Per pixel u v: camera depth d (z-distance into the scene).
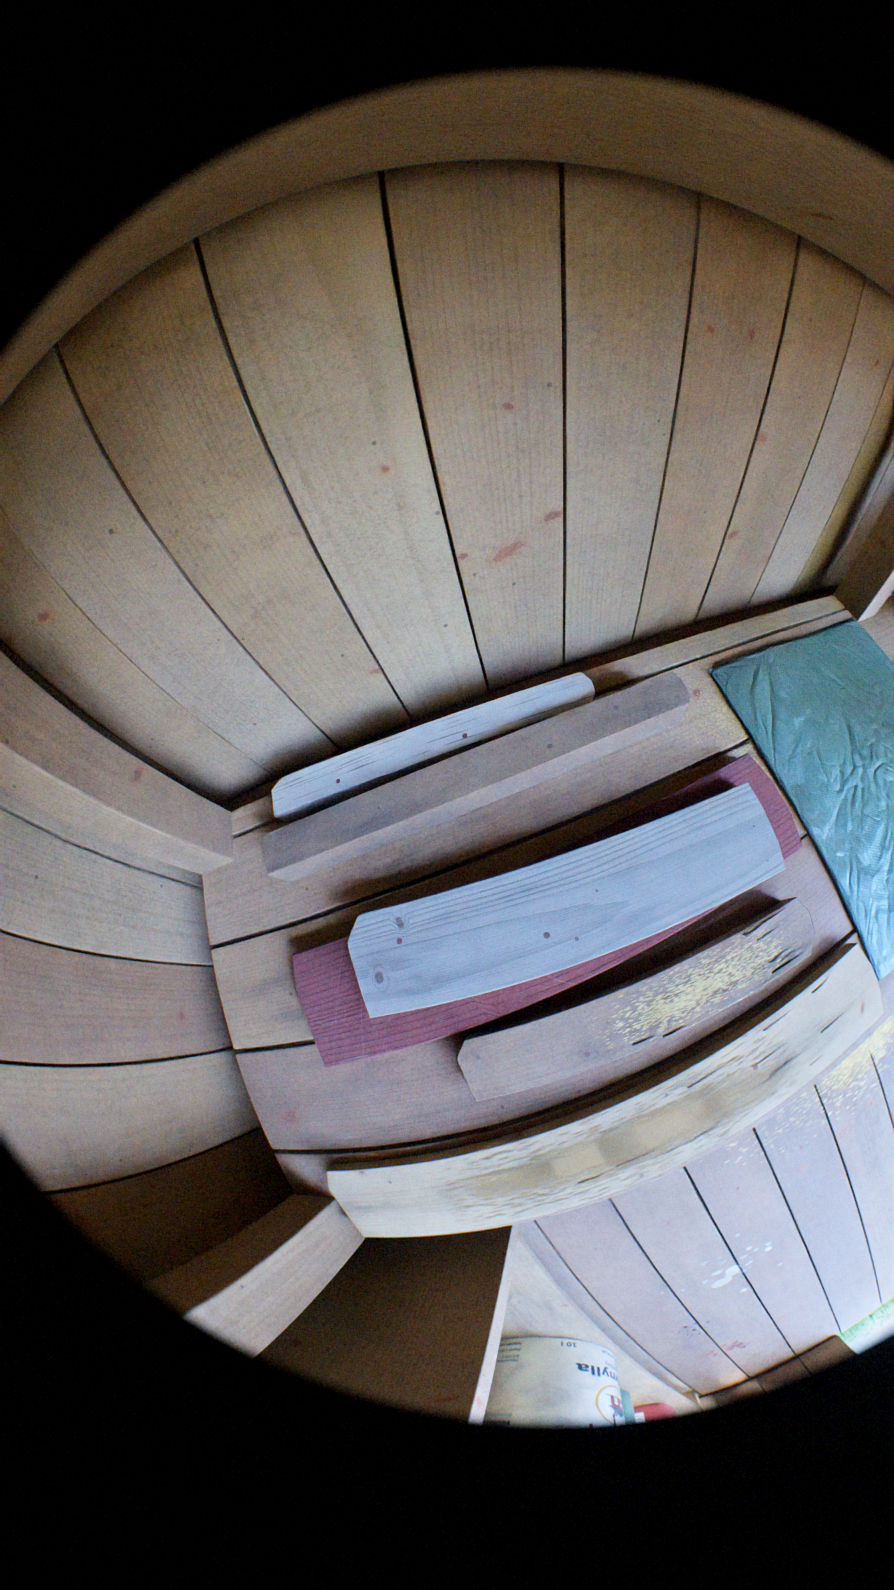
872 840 0.354
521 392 0.218
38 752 0.126
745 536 0.445
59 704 0.155
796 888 0.349
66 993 0.118
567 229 0.105
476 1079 0.255
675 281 0.150
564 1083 0.275
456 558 0.334
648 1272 0.231
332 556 0.273
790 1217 0.253
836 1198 0.250
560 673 0.540
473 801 0.380
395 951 0.295
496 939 0.302
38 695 0.129
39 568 0.103
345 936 0.338
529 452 0.267
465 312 0.150
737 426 0.292
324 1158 0.216
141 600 0.196
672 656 0.488
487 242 0.106
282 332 0.111
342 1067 0.273
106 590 0.166
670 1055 0.283
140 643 0.222
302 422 0.172
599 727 0.390
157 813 0.265
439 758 0.402
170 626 0.232
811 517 0.447
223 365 0.108
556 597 0.429
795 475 0.367
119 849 0.270
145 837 0.254
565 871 0.328
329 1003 0.287
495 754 0.379
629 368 0.220
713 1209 0.295
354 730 0.475
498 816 0.397
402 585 0.332
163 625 0.227
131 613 0.197
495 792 0.384
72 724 0.170
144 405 0.091
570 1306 0.158
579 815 0.399
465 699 0.521
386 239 0.084
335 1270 0.098
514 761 0.375
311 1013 0.281
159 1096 0.154
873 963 0.297
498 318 0.161
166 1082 0.175
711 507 0.385
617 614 0.498
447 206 0.073
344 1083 0.265
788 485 0.380
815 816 0.377
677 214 0.092
